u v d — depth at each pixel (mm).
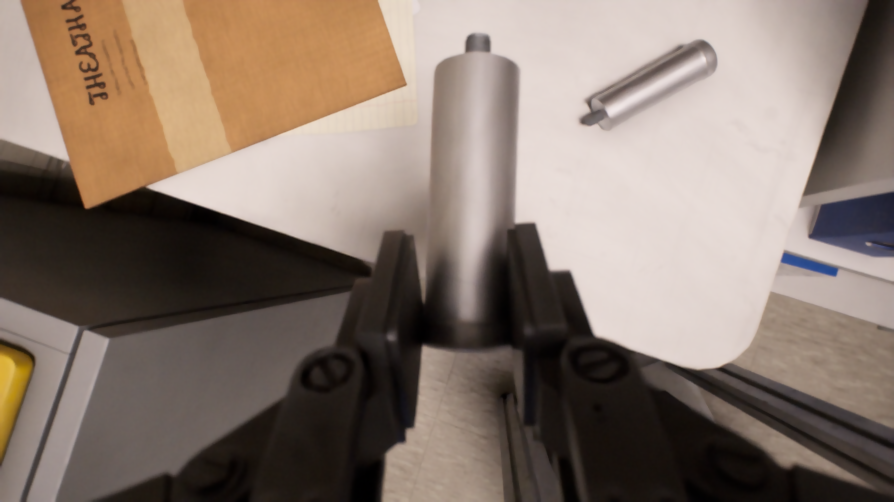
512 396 984
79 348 282
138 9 366
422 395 1056
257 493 60
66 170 714
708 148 321
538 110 334
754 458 62
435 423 1050
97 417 292
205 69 358
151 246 597
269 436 73
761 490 59
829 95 314
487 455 1036
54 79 373
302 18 351
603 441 62
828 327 970
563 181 331
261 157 356
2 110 381
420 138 343
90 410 285
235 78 356
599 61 331
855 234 484
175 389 365
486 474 1034
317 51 349
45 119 377
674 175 323
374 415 80
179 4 363
